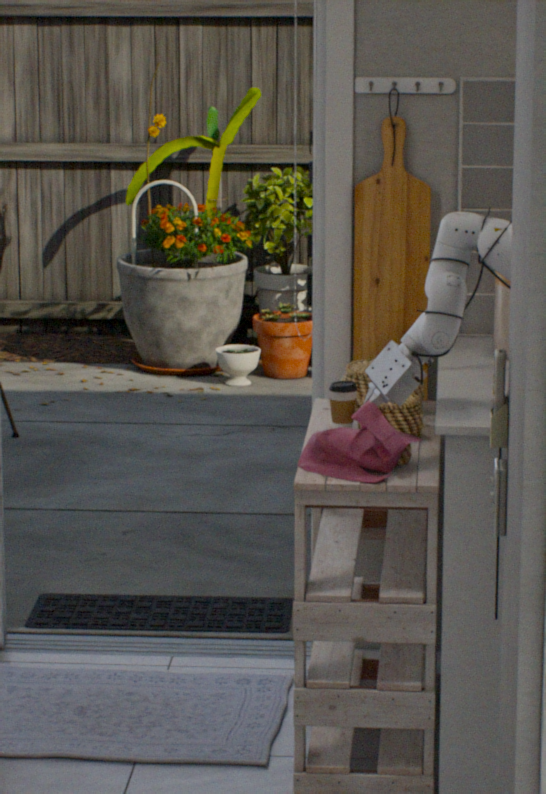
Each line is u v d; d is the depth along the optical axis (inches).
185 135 395.95
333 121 227.82
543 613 123.37
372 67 226.81
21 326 406.30
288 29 390.64
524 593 123.19
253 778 213.70
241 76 393.06
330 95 227.25
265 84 393.07
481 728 203.42
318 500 199.80
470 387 210.35
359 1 225.42
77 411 349.70
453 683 202.62
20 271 403.47
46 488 308.43
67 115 396.54
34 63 394.73
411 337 200.72
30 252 402.52
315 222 231.87
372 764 216.98
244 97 384.88
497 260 194.18
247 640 250.20
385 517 229.71
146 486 309.49
